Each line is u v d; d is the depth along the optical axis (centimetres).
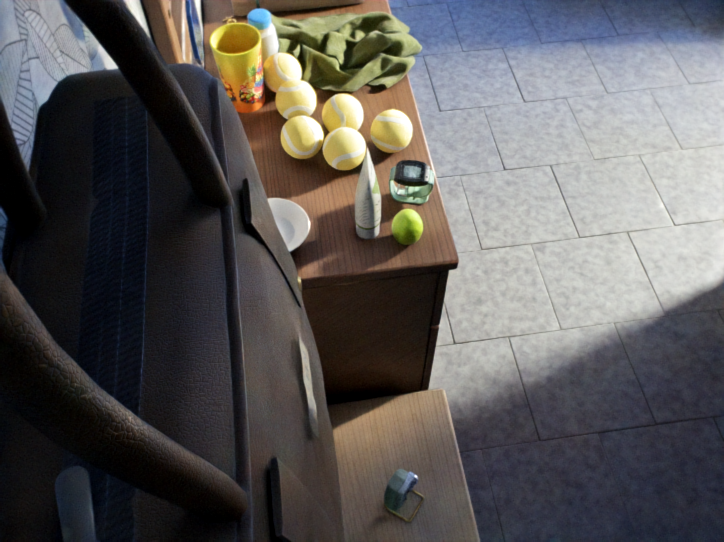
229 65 110.1
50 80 42.0
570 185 221.8
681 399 180.5
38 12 41.5
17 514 18.5
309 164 112.2
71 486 17.9
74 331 21.8
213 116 27.6
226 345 21.6
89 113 27.0
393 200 107.9
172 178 25.3
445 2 276.0
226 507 17.3
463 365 186.4
